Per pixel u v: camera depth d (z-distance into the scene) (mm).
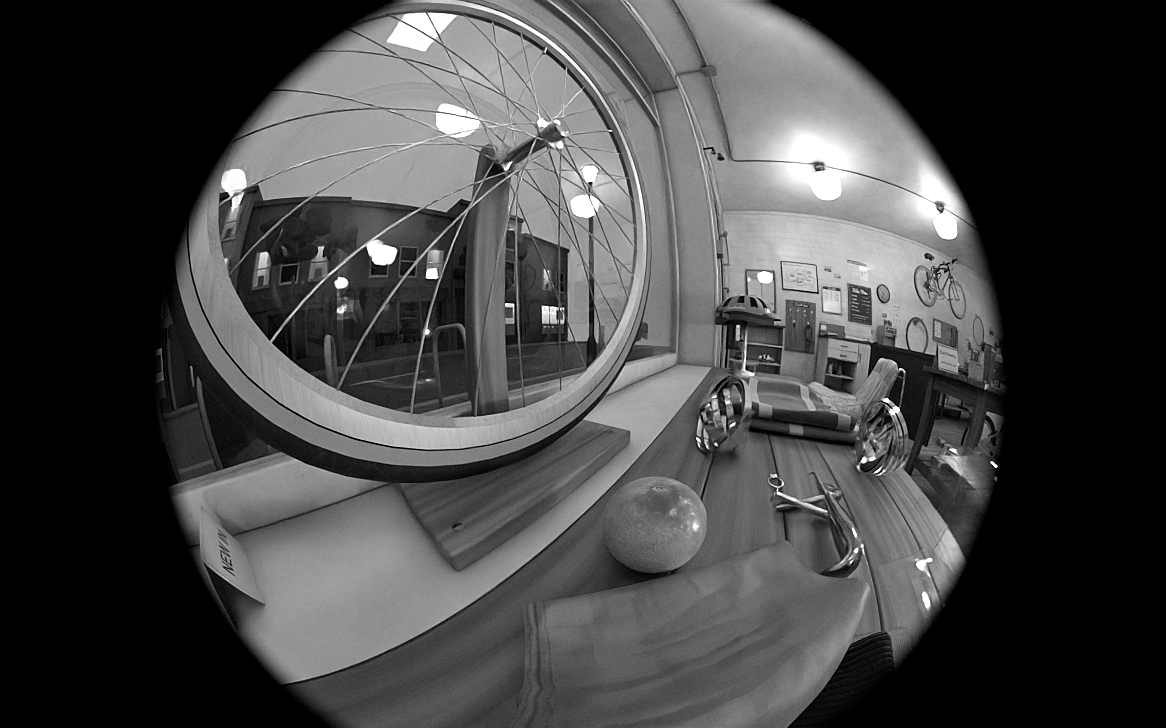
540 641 64
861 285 1782
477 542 129
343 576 74
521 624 85
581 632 70
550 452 258
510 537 156
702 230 931
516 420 215
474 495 176
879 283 1517
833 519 96
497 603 97
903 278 1104
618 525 118
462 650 61
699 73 591
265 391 51
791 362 2852
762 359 2925
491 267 234
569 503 201
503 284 251
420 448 140
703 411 282
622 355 370
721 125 1141
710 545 136
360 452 101
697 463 255
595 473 250
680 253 1026
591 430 318
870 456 156
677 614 73
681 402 504
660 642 59
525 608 82
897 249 1024
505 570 125
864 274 1688
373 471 108
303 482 110
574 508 194
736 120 995
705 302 1013
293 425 65
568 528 172
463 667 51
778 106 574
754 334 3142
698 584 88
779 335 2884
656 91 722
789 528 128
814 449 237
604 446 272
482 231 214
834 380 2388
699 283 1009
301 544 74
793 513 142
